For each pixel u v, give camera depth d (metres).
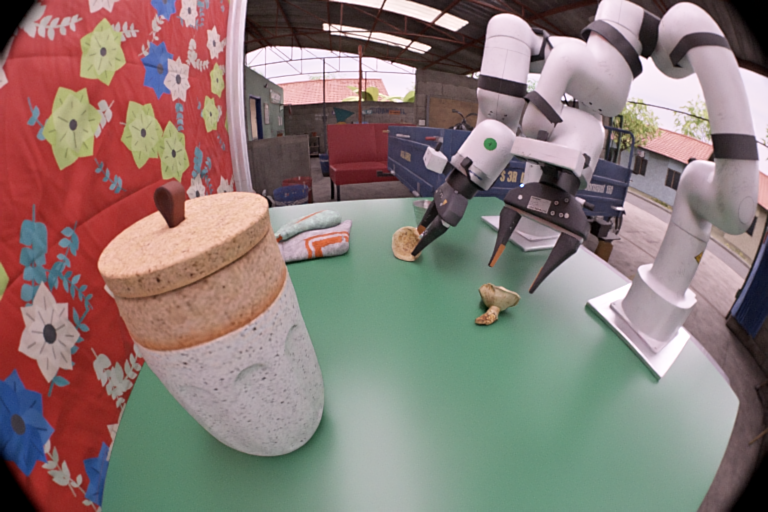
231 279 0.089
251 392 0.107
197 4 0.230
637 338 0.237
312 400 0.158
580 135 0.232
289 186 2.756
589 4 1.309
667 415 0.123
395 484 0.145
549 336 0.283
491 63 0.289
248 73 3.948
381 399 0.222
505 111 0.314
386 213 0.675
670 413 0.123
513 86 0.280
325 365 0.256
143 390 0.177
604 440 0.140
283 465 0.152
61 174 0.091
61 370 0.074
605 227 1.763
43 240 0.075
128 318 0.069
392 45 5.913
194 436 0.154
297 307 0.143
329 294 0.368
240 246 0.091
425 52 5.679
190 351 0.080
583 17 1.706
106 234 0.174
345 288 0.382
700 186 0.124
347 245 0.485
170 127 0.293
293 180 3.169
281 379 0.119
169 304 0.072
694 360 0.165
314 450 0.170
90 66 0.079
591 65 0.175
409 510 0.124
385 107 8.140
